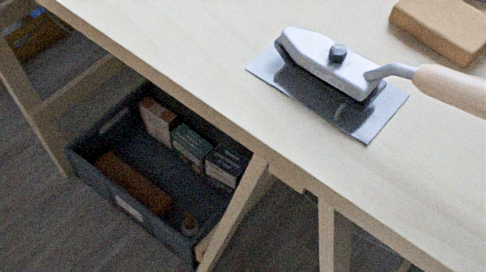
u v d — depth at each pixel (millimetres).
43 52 1622
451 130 516
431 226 459
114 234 1300
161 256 1271
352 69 501
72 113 1499
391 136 510
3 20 1391
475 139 511
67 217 1322
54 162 1409
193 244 1143
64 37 1660
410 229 457
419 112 527
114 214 1329
